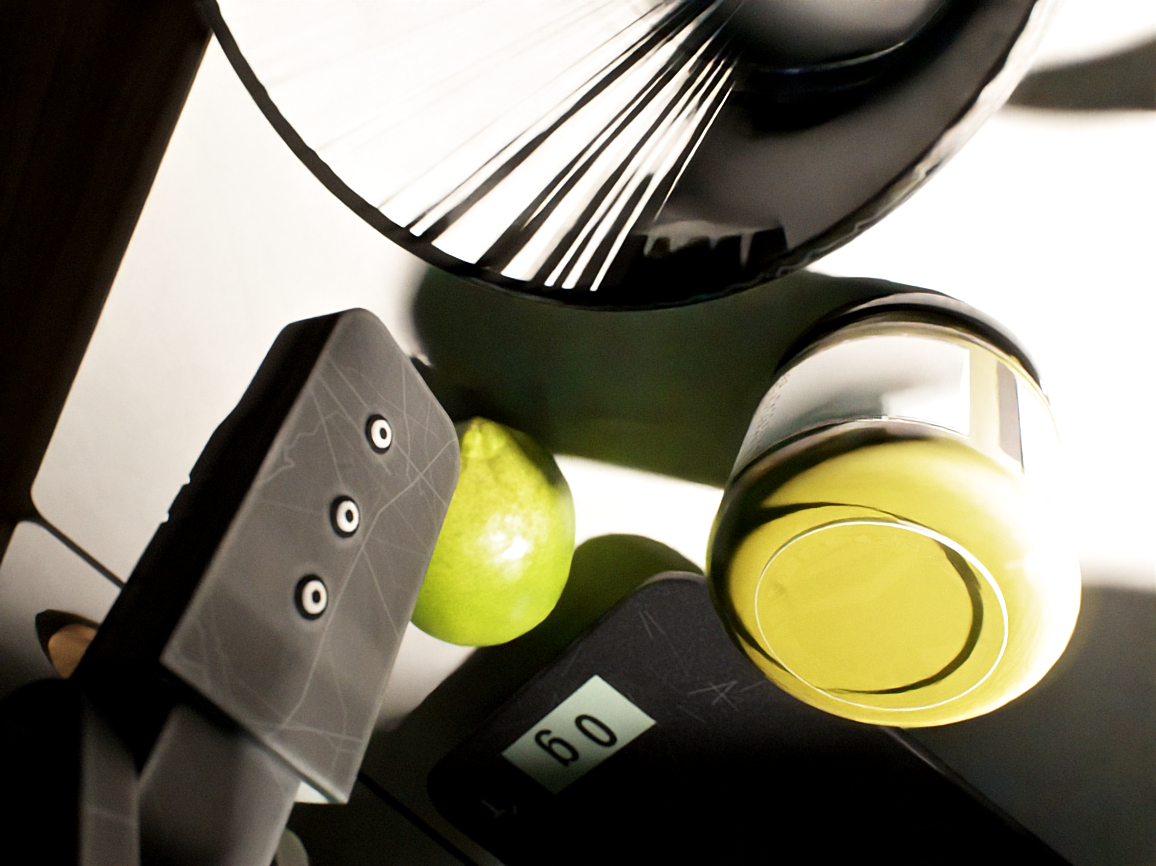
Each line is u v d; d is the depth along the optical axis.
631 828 0.328
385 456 0.085
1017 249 0.209
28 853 0.052
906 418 0.168
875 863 0.295
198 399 0.322
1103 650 0.251
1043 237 0.206
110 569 0.391
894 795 0.278
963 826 0.275
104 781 0.056
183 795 0.062
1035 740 0.273
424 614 0.254
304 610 0.072
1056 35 0.187
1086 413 0.222
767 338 0.240
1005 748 0.278
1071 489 0.232
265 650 0.069
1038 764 0.277
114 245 1.298
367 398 0.083
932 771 0.269
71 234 1.315
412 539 0.087
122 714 0.064
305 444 0.075
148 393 0.330
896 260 0.219
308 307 0.286
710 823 0.312
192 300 0.301
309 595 0.073
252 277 0.288
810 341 0.235
